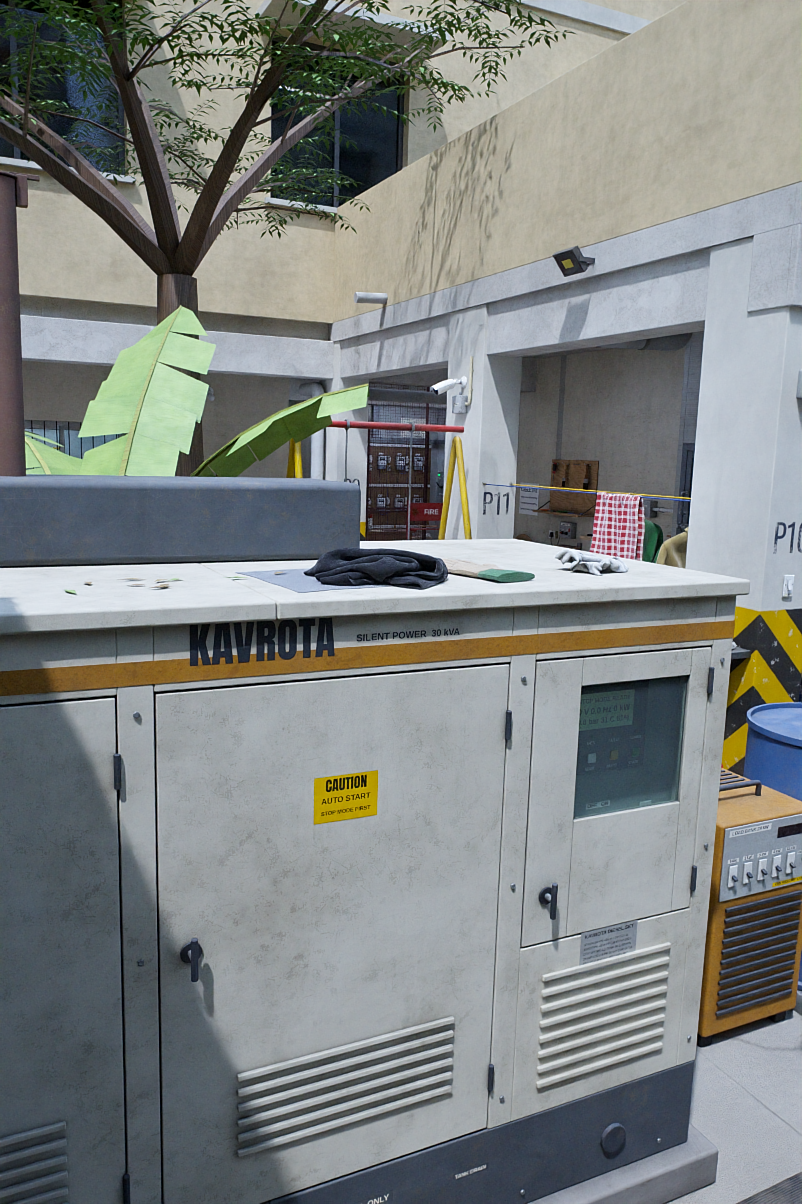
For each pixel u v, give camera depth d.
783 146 3.571
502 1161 2.077
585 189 4.665
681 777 2.131
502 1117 2.056
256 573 1.952
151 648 1.548
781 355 3.636
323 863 1.756
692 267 4.070
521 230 5.191
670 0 8.656
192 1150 1.733
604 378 7.788
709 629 2.090
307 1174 1.854
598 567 2.100
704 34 3.906
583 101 4.648
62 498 1.948
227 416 9.439
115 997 1.619
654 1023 2.219
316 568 1.913
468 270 5.728
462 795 1.870
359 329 7.256
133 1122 1.672
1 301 1.963
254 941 1.719
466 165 5.692
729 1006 2.870
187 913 1.652
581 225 4.707
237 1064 1.745
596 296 4.673
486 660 1.843
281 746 1.680
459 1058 1.976
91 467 3.359
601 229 4.568
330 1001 1.812
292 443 5.260
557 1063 2.090
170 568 2.001
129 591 1.670
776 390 3.666
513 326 5.361
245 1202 1.801
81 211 6.776
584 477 8.004
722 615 2.102
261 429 2.902
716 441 3.964
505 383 5.730
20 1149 1.589
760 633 3.812
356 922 1.809
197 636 1.578
